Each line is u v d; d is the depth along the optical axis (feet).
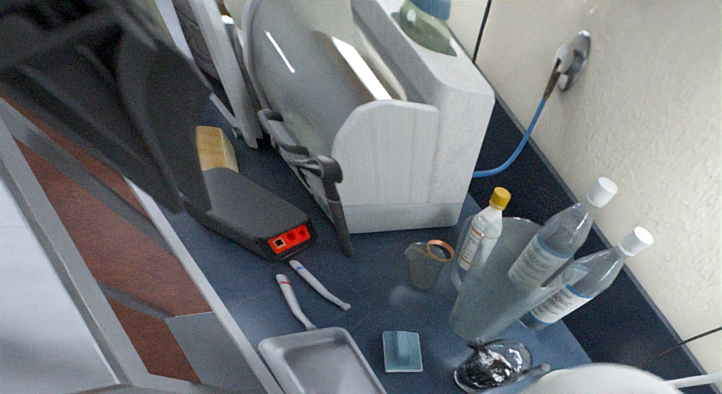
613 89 0.897
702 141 0.802
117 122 0.483
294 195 1.221
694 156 0.832
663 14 0.730
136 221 1.706
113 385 0.835
